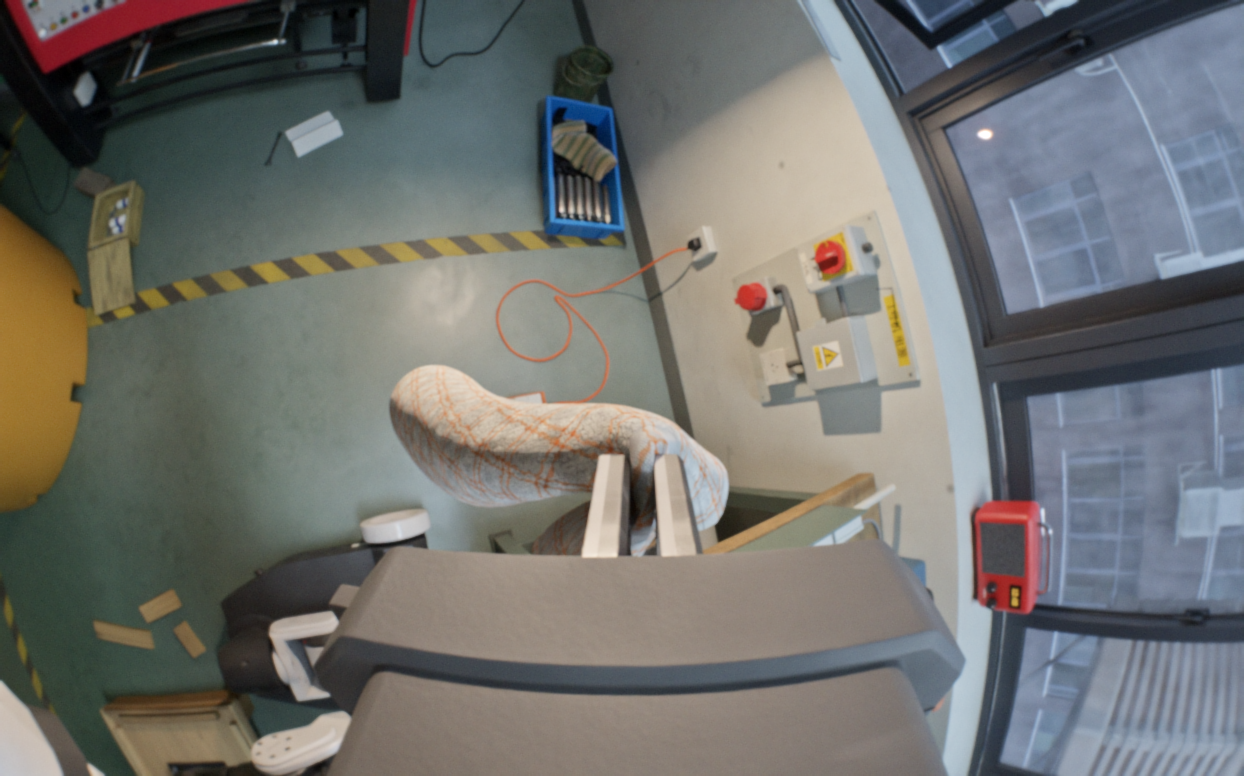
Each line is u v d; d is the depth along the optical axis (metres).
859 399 0.953
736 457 1.389
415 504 1.234
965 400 0.819
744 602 0.062
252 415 1.042
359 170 1.249
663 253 1.534
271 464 1.053
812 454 1.108
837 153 0.857
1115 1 0.287
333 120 1.197
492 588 0.066
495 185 1.460
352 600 0.073
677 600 0.063
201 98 0.961
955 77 0.710
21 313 0.429
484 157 1.452
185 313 0.956
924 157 0.856
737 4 0.949
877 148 0.791
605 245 1.623
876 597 0.059
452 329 1.348
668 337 1.599
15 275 0.393
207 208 0.997
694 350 1.486
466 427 0.230
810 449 1.112
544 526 1.401
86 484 0.719
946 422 0.765
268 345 1.084
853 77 0.817
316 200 1.178
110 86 0.725
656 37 1.281
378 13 0.871
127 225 0.787
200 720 0.689
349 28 1.028
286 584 0.897
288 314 1.120
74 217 0.711
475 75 1.465
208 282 0.997
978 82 0.684
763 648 0.054
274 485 1.049
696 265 1.389
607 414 0.156
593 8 1.575
